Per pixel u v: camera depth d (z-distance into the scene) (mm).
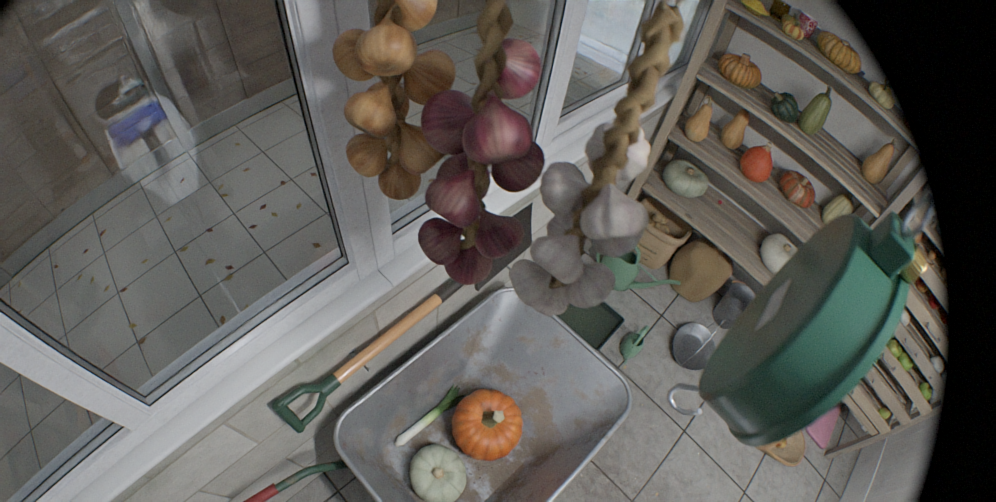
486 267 564
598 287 387
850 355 152
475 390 1479
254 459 1106
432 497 1227
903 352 1021
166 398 752
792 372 177
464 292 1340
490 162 364
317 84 515
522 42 331
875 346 142
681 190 1705
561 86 934
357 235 824
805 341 169
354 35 397
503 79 343
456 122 387
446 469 1265
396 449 1387
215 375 804
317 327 897
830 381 161
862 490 1303
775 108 1101
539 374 1352
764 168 1297
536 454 1348
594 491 1601
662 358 1895
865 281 149
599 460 1665
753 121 1441
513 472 1341
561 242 353
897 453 1204
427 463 1270
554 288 453
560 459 1202
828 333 160
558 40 814
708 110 1362
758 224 1702
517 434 1266
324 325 899
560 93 955
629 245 342
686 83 1298
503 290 1367
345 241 835
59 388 518
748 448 1643
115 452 714
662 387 1820
